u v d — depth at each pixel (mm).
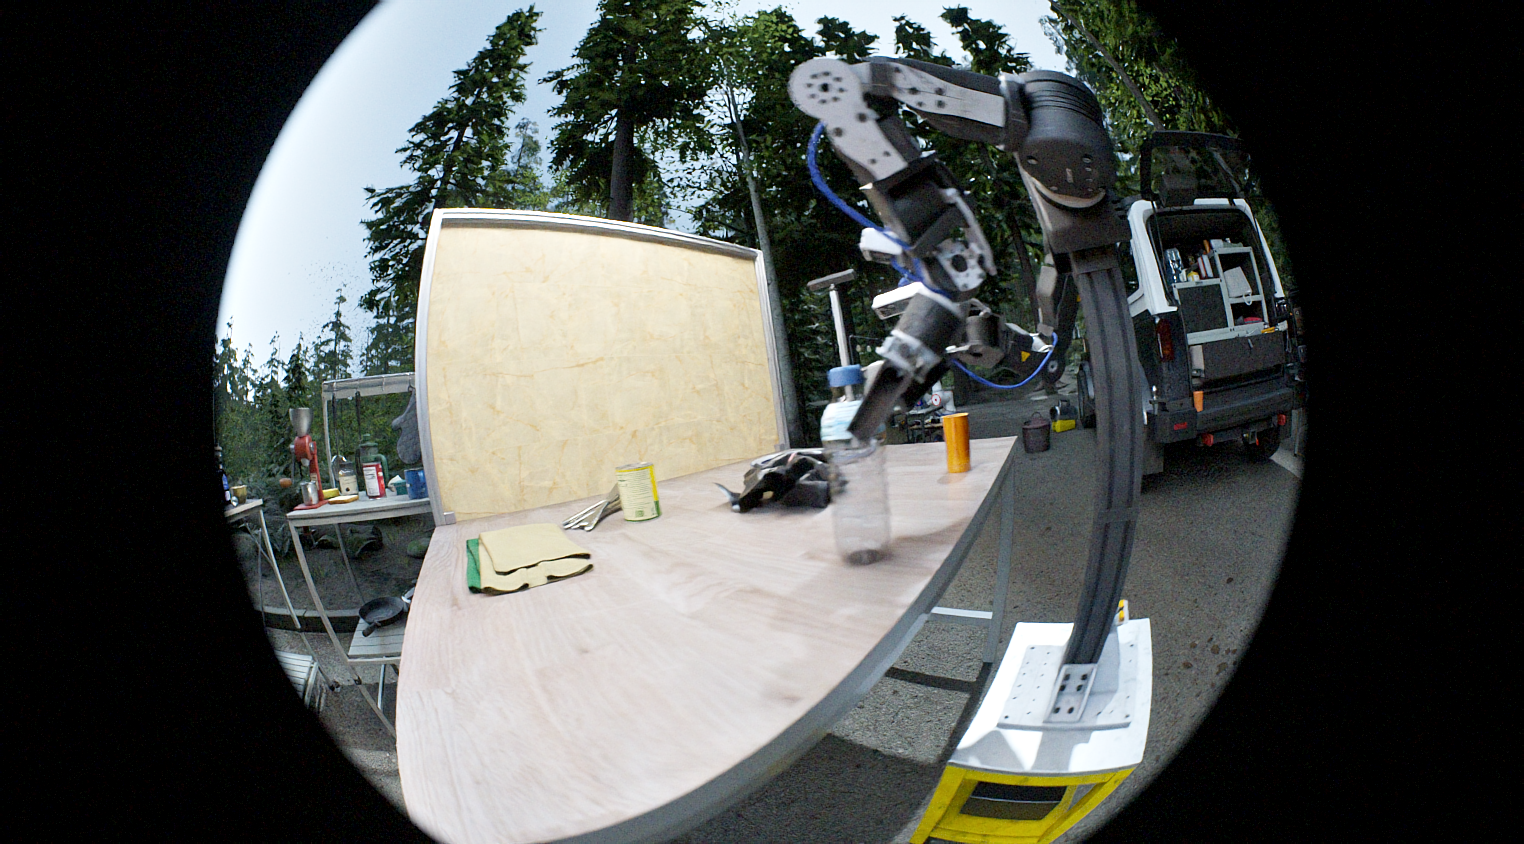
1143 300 1178
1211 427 695
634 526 605
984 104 179
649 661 221
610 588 356
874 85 205
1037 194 275
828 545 431
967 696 712
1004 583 815
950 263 310
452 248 653
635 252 1071
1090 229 231
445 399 646
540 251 847
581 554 440
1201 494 876
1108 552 258
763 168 5718
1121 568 238
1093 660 235
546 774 86
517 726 119
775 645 238
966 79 173
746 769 123
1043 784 128
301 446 353
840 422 354
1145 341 1220
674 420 1123
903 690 847
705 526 577
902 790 432
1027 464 3016
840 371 364
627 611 303
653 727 147
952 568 345
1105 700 181
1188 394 879
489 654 191
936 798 240
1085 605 269
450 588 297
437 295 631
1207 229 716
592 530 589
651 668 212
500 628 238
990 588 1283
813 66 206
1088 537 1308
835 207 8076
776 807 453
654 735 140
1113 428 270
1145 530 1030
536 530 510
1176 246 1132
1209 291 708
